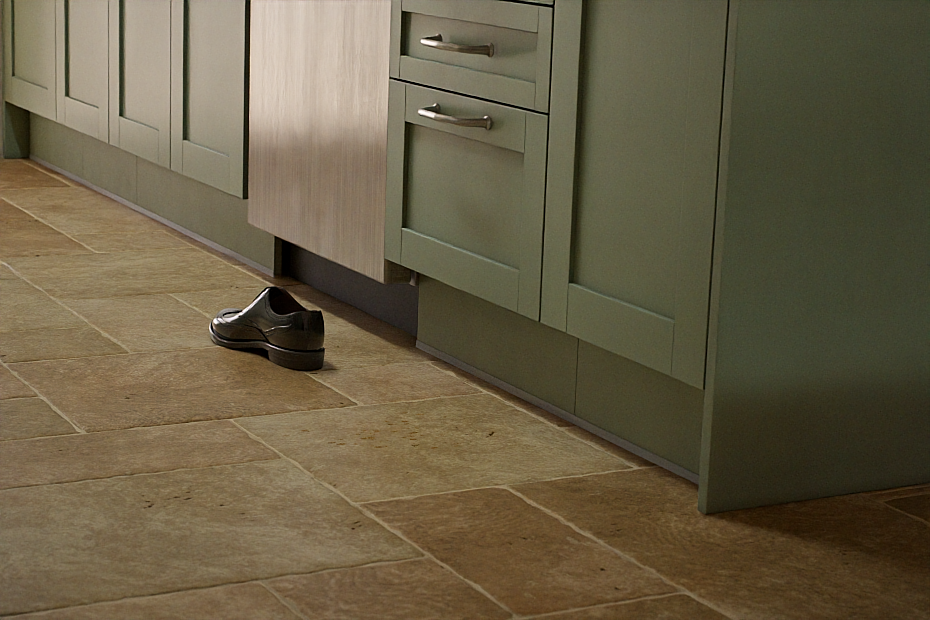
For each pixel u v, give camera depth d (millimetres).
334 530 2309
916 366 2530
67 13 4607
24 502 2369
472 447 2671
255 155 3639
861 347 2480
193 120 3918
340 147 3304
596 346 2739
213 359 3103
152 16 4089
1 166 5018
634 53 2500
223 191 3958
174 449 2611
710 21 2337
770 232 2375
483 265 2877
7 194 4594
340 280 3558
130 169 4459
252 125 3641
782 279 2398
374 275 3221
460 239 2952
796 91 2350
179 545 2237
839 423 2489
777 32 2320
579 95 2615
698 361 2408
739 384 2400
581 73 2610
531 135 2728
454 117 2843
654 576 2195
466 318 3074
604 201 2587
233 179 3728
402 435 2716
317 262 3643
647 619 2065
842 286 2445
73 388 2898
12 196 4569
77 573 2136
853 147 2408
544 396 2876
